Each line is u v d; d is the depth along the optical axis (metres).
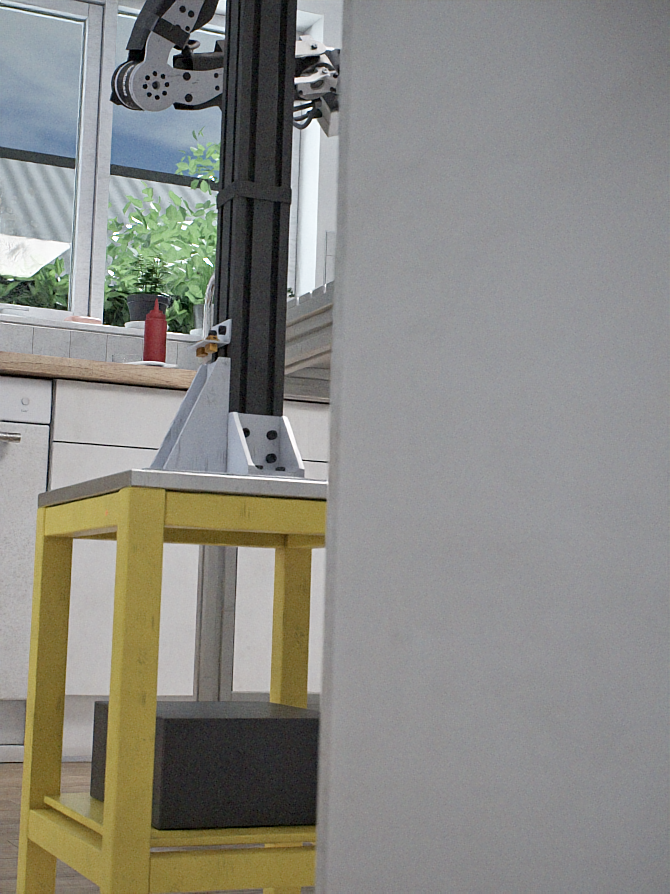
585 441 0.430
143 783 1.296
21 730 3.350
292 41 1.592
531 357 0.460
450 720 0.488
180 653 3.425
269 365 1.556
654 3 0.415
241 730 1.398
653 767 0.390
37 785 1.584
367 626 0.549
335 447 0.645
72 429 3.367
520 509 0.459
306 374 2.405
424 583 0.511
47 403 3.354
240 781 1.393
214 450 1.512
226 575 2.317
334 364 0.652
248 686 3.488
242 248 1.546
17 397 3.327
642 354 0.408
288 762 1.414
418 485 0.521
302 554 1.733
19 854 1.597
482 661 0.472
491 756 0.463
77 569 3.342
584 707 0.420
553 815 0.430
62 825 1.467
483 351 0.487
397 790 0.518
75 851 1.395
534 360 0.458
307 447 3.609
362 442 0.565
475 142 0.503
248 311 1.550
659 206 0.406
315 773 1.424
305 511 1.384
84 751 3.376
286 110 1.581
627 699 0.402
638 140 0.417
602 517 0.419
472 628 0.480
